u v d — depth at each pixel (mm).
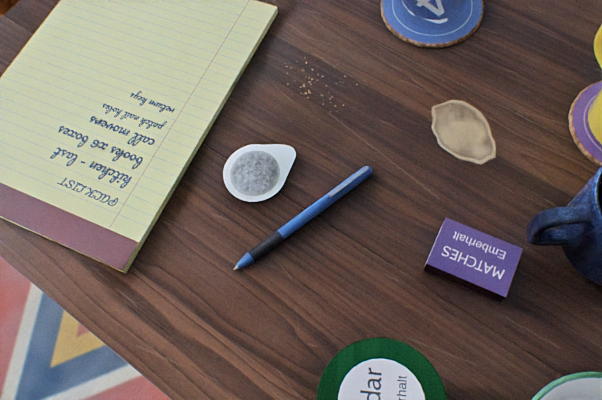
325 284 442
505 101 499
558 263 436
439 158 480
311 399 408
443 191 467
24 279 940
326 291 440
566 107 492
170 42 543
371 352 370
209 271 453
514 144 481
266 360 421
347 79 520
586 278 430
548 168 469
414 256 446
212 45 538
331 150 491
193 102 512
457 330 420
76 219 472
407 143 488
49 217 474
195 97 514
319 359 419
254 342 427
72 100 523
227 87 516
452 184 470
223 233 466
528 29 529
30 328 906
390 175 477
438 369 410
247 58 530
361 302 434
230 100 520
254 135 503
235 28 544
